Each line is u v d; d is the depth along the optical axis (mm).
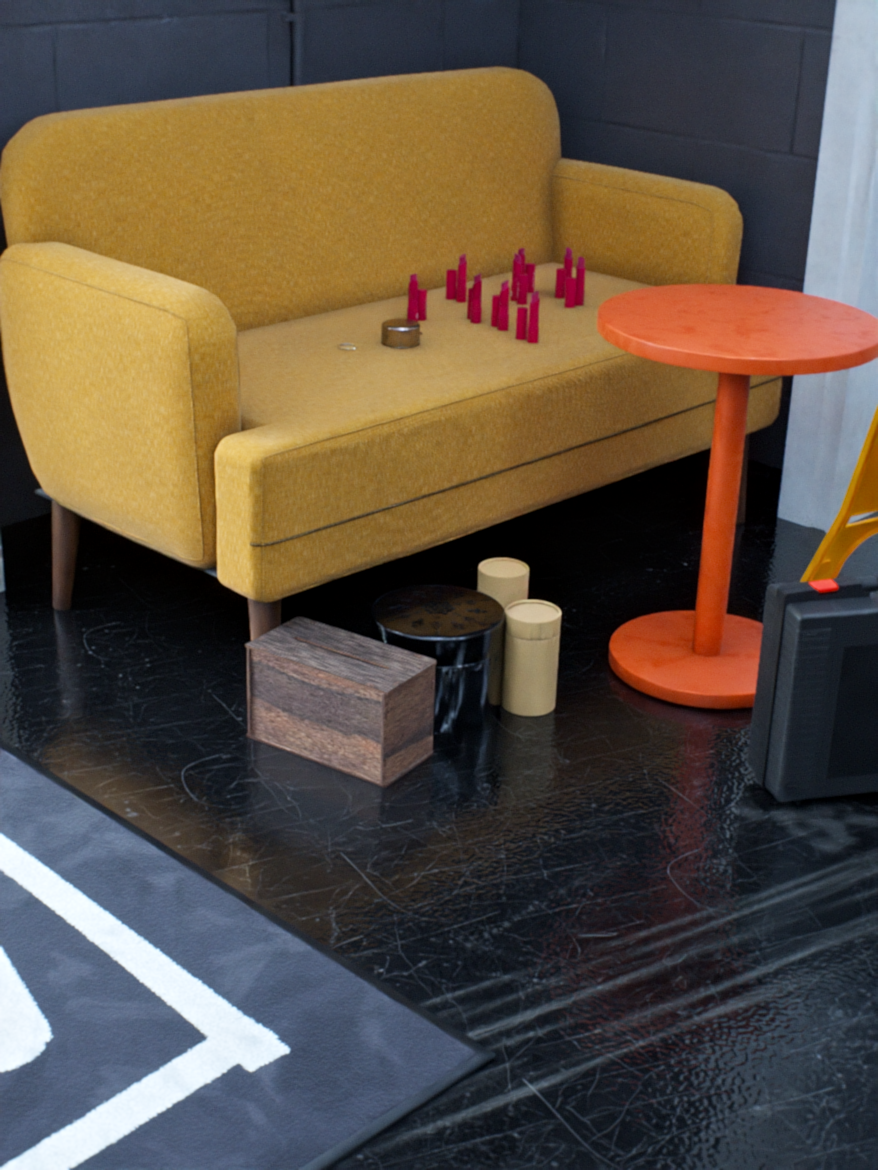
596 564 3195
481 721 2611
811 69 3153
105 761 2480
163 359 2456
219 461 2451
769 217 3298
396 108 3145
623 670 2749
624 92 3455
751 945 2118
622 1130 1811
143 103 2849
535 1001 2005
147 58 2964
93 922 2108
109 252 2748
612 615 2991
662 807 2410
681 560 3225
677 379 3031
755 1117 1836
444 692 2562
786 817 2396
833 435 3312
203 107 2872
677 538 3324
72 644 2823
